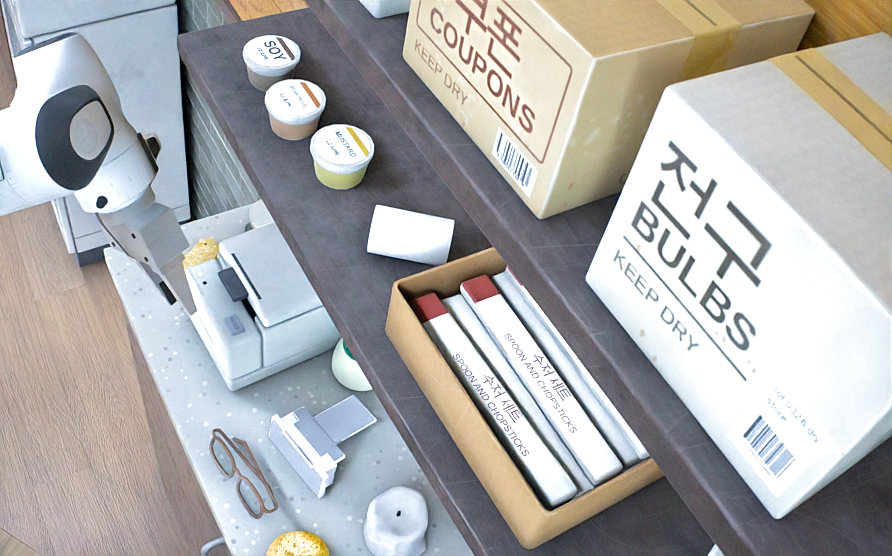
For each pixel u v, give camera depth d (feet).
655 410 1.446
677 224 1.338
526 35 1.529
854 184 1.192
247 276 3.612
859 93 1.356
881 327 1.050
